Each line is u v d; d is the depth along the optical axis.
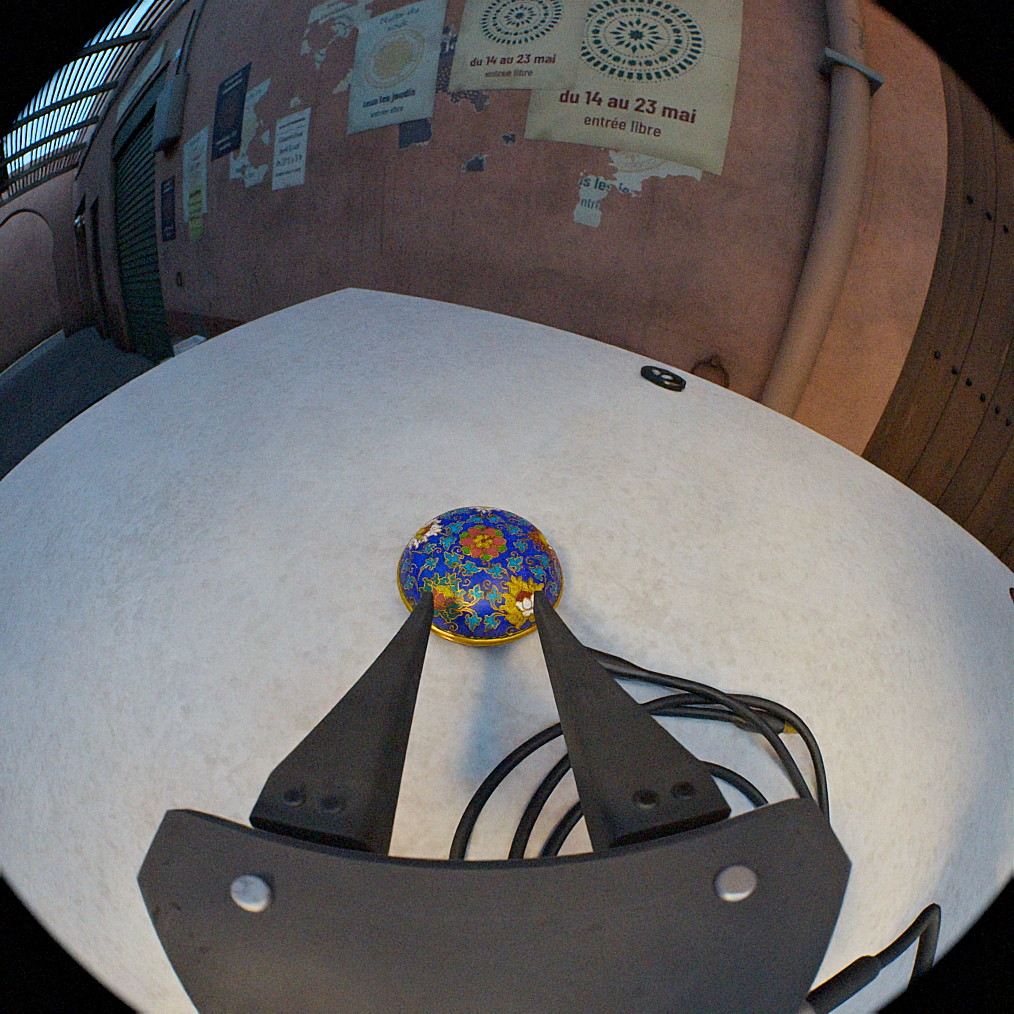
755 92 0.353
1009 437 0.404
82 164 1.653
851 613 0.215
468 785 0.139
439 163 0.749
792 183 0.450
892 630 0.203
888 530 0.294
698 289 0.689
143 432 0.290
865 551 0.266
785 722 0.152
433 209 0.837
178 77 0.598
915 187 0.275
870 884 0.073
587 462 0.308
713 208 0.571
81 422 0.299
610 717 0.079
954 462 0.562
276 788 0.052
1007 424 0.396
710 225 0.596
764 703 0.157
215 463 0.266
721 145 0.475
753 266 0.600
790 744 0.151
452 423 0.329
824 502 0.312
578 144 0.604
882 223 0.381
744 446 0.363
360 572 0.212
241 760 0.127
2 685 0.082
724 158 0.491
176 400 0.336
